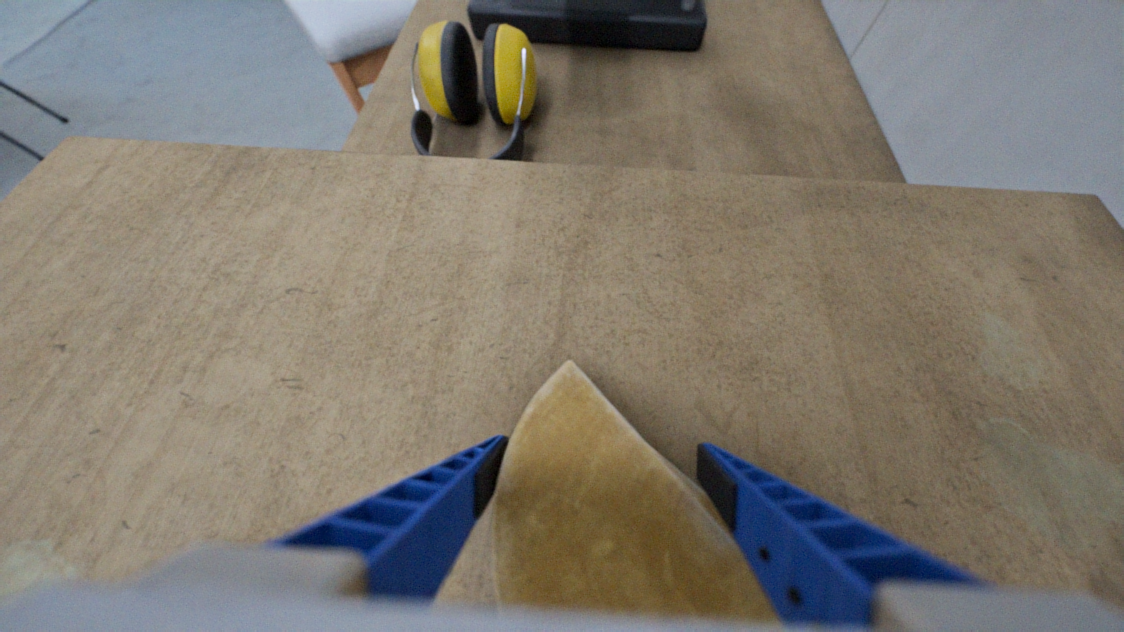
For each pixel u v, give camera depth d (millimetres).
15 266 193
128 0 1995
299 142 1530
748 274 202
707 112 421
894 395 173
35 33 1836
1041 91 274
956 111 337
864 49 458
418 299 190
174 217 210
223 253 200
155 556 138
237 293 189
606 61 462
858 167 386
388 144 385
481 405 166
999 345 186
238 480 150
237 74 1726
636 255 206
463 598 135
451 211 217
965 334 188
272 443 157
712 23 509
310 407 164
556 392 115
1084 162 248
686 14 441
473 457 112
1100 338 189
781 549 72
